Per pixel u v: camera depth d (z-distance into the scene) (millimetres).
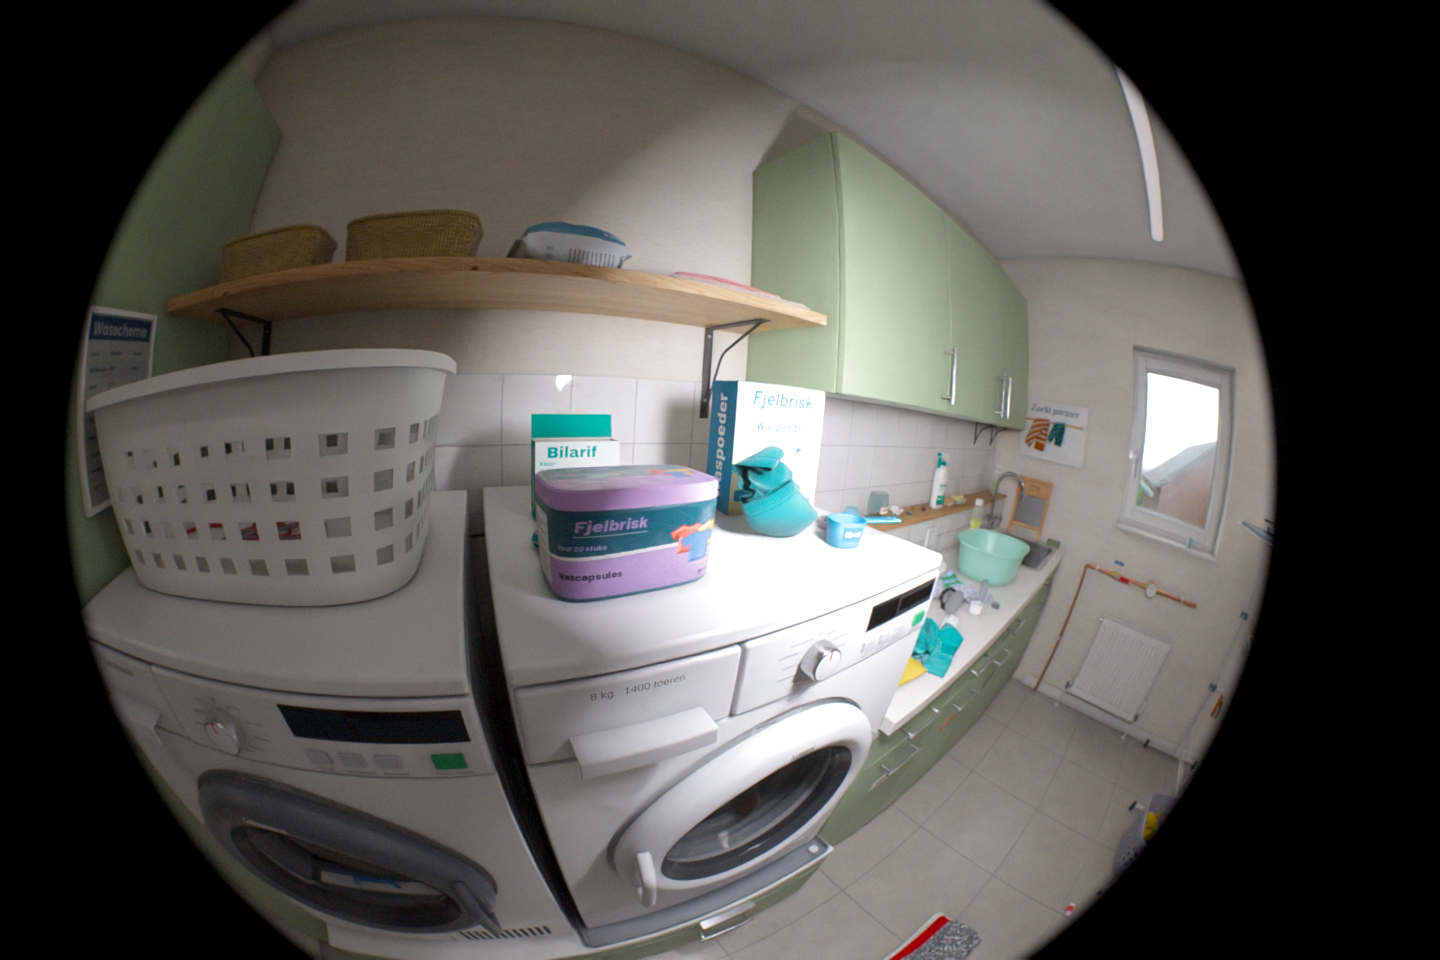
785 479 590
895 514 1404
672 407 979
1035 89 377
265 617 228
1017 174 870
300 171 437
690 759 375
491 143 645
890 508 1408
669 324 936
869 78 716
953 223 901
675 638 329
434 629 298
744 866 467
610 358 893
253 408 200
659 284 598
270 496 228
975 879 546
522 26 537
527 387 823
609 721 311
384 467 302
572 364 859
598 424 660
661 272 899
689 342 968
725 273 970
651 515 385
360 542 295
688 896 522
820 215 751
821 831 728
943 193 1288
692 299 670
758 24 585
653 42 701
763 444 693
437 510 612
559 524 353
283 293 377
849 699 502
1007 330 1179
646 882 296
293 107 333
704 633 340
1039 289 1513
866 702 530
